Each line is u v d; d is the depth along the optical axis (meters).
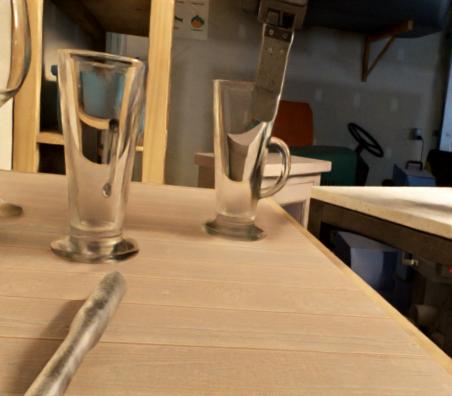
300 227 0.634
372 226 0.678
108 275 0.314
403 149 4.595
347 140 4.515
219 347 0.279
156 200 0.698
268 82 0.483
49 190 0.680
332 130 4.485
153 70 1.319
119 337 0.277
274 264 0.453
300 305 0.358
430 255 0.601
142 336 0.281
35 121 1.300
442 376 0.275
